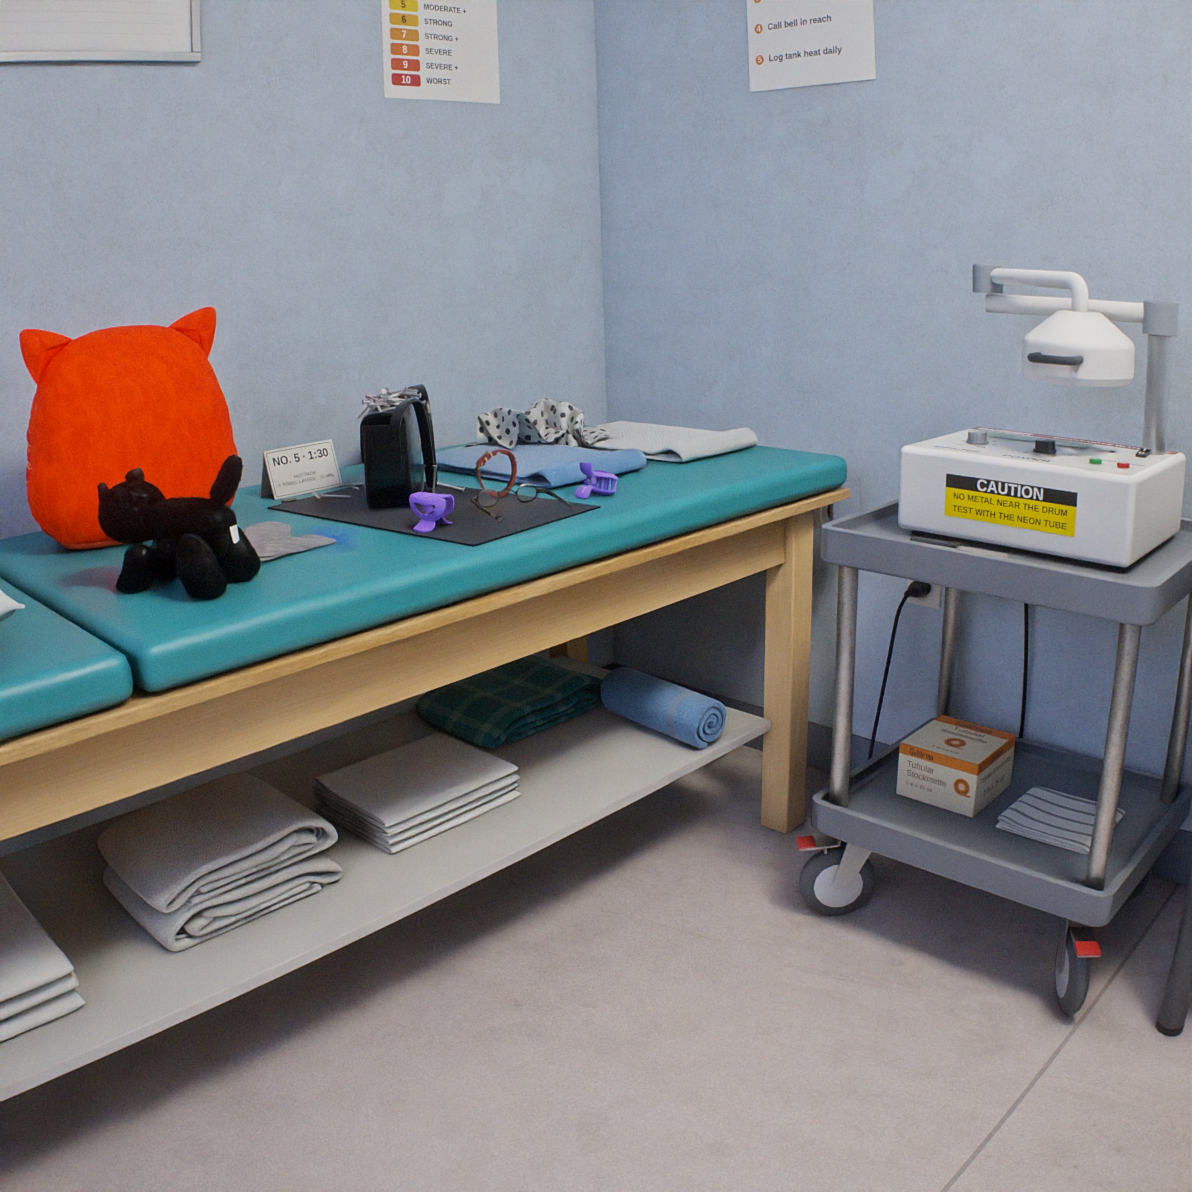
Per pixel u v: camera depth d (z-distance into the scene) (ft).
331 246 6.304
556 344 7.721
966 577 4.716
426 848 5.239
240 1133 4.272
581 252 7.733
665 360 7.690
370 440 5.024
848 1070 4.604
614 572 5.251
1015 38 5.410
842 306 6.612
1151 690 5.736
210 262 5.775
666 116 7.185
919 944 5.490
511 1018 5.074
